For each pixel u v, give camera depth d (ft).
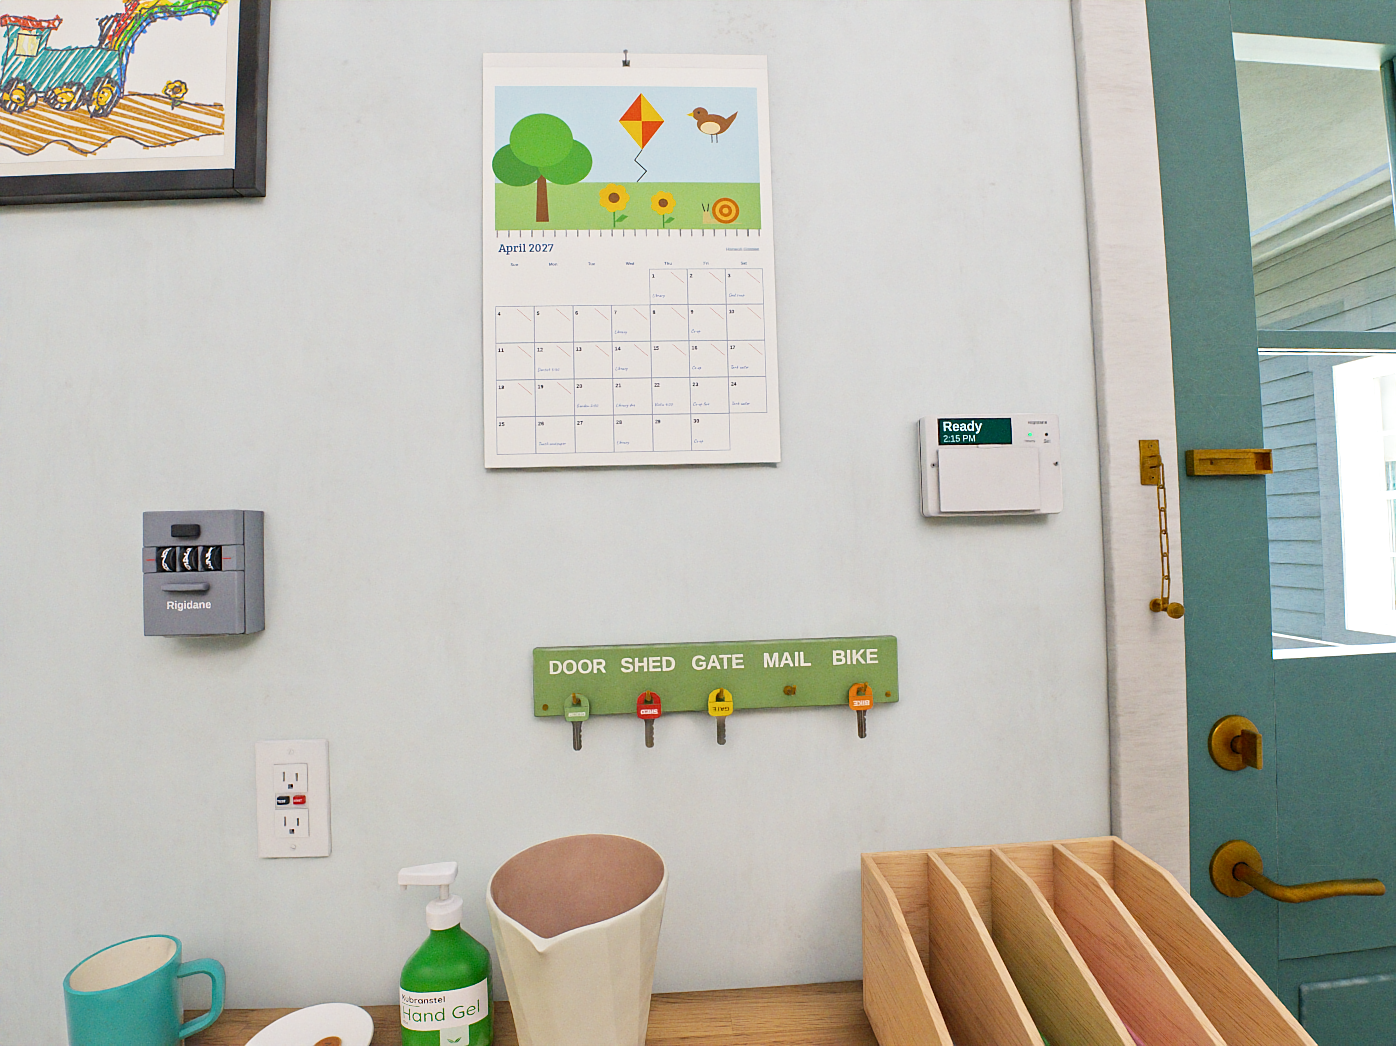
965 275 2.222
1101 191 2.202
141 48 2.046
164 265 2.085
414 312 2.123
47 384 2.055
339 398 2.102
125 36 2.044
